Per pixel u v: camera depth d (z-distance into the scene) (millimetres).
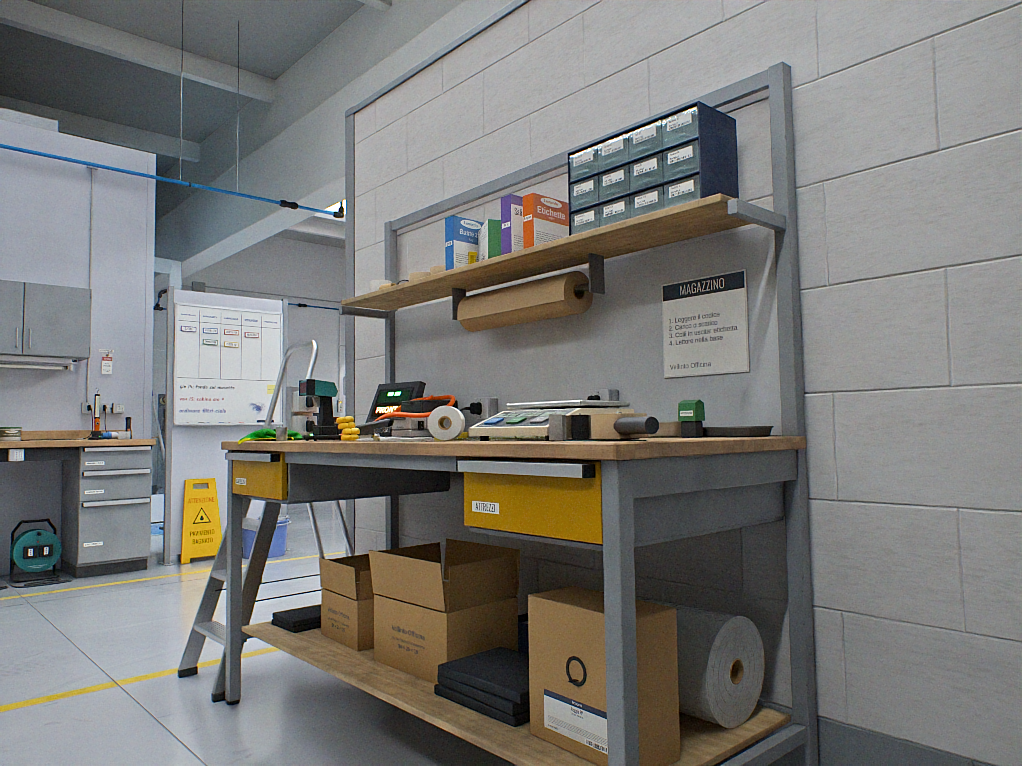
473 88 2749
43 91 7407
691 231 1871
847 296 1688
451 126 2844
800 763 1678
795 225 1760
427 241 2940
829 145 1731
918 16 1593
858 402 1662
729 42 1939
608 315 2181
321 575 2426
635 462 1314
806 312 1759
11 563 4793
